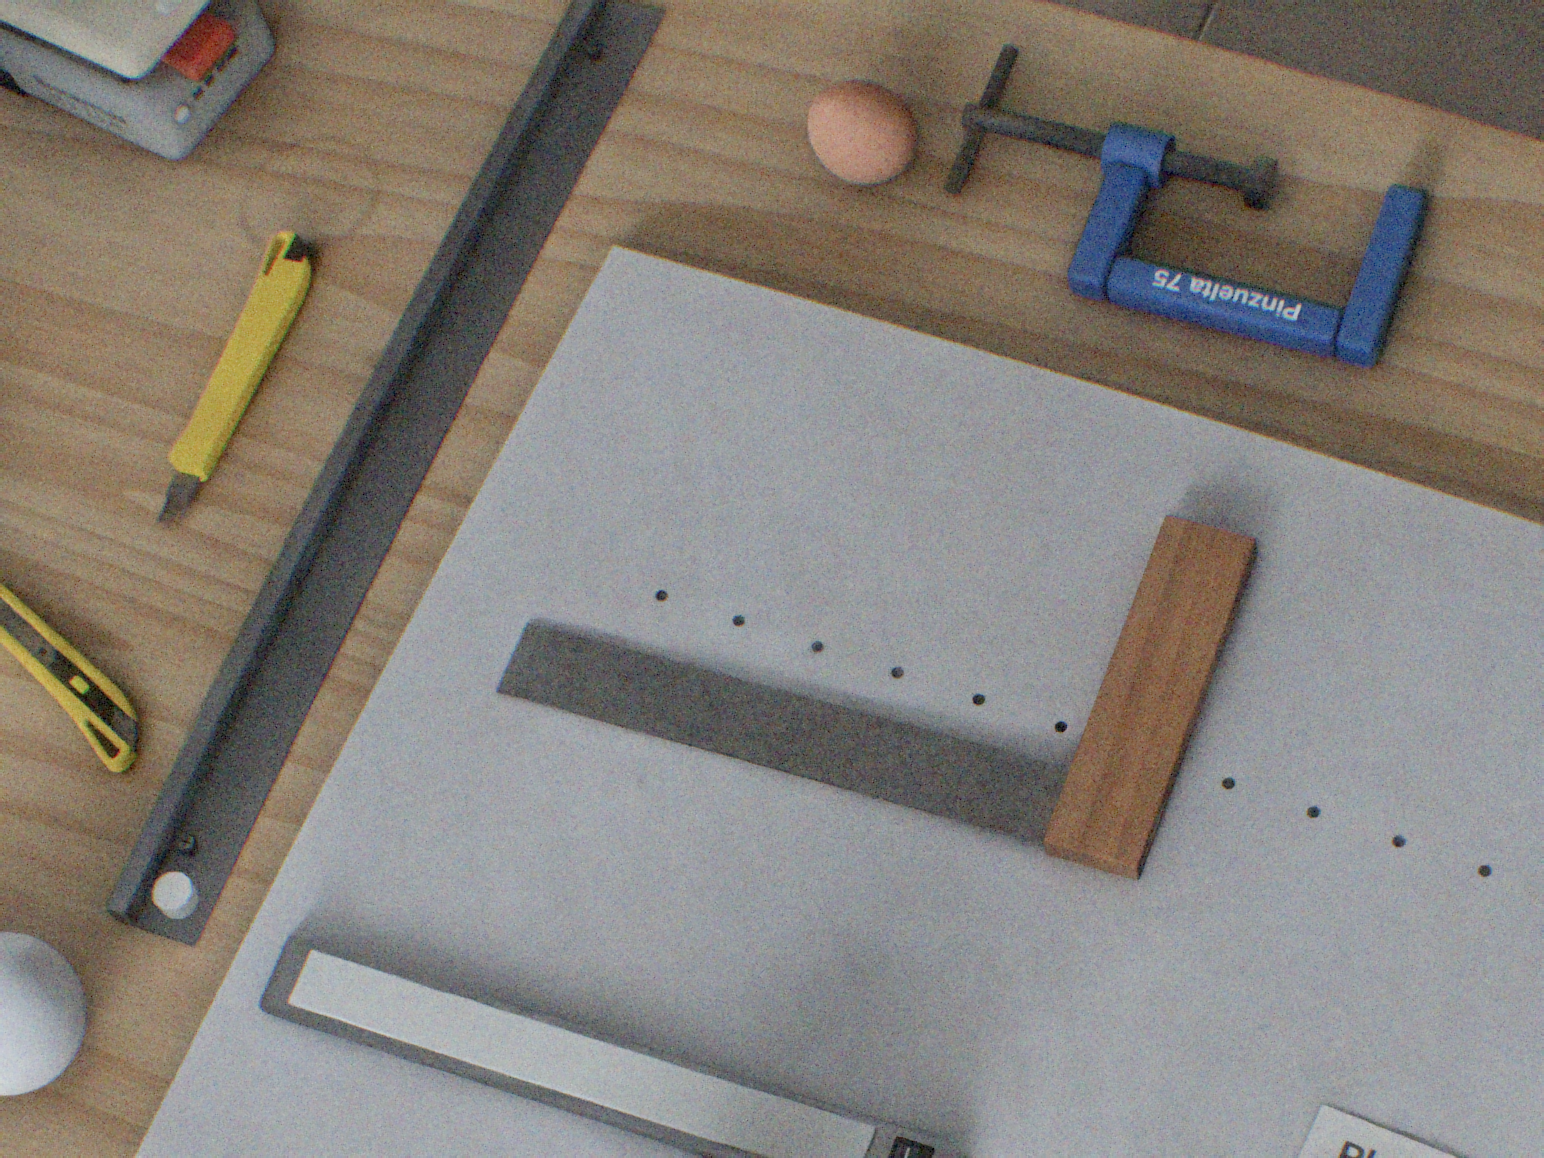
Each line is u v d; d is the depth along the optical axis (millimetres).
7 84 1309
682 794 1136
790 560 1164
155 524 1225
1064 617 1142
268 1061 1119
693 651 1156
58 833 1182
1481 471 1160
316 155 1281
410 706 1163
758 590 1161
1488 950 1077
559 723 1152
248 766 1179
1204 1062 1076
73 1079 1145
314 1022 1113
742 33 1275
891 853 1117
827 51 1266
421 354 1236
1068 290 1210
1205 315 1186
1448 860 1091
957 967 1099
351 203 1269
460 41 1293
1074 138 1217
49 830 1183
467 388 1227
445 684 1164
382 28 1301
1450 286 1190
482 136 1273
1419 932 1083
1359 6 2205
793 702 1139
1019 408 1175
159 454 1237
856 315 1199
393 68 1292
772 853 1123
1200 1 2223
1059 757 1123
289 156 1283
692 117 1262
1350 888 1092
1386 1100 1063
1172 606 1124
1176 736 1106
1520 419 1166
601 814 1137
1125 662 1119
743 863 1123
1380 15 2200
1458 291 1189
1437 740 1107
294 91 1295
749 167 1250
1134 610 1126
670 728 1142
